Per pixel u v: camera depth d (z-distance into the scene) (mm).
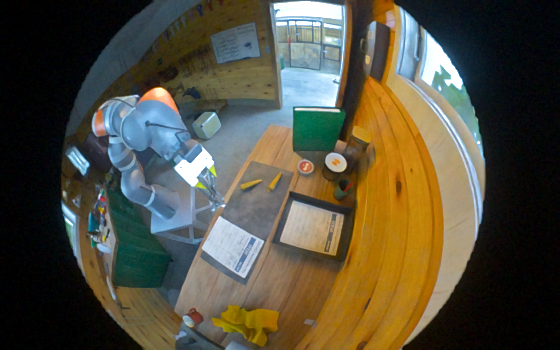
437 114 87
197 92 2440
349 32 383
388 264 192
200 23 924
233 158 1841
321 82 3172
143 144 191
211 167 362
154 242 1062
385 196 334
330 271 460
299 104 2454
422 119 148
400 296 89
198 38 1257
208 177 370
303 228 575
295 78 3410
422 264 85
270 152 834
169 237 828
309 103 2460
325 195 654
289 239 557
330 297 376
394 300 97
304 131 677
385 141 399
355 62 1017
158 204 619
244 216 639
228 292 443
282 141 875
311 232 561
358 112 895
